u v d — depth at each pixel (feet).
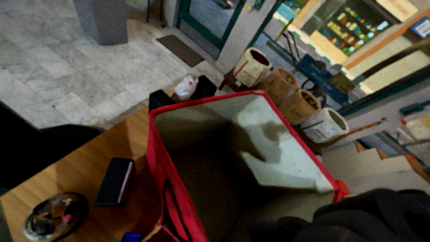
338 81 7.835
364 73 12.596
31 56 3.783
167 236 1.073
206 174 1.364
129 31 6.085
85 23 4.688
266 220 0.270
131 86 4.653
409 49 10.499
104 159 1.157
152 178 1.130
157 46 6.388
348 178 5.656
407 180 4.567
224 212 1.200
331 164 6.695
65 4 5.304
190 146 1.434
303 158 0.947
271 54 13.208
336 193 0.816
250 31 5.918
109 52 5.005
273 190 1.230
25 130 1.801
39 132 2.018
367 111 5.640
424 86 4.509
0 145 1.549
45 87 3.537
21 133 1.757
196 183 1.249
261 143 1.183
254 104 1.150
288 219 0.263
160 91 1.298
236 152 1.457
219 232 1.073
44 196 0.913
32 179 0.929
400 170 4.523
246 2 5.393
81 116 3.542
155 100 1.257
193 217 0.426
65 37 4.549
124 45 5.509
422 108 4.662
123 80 4.641
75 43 4.593
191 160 1.341
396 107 5.085
